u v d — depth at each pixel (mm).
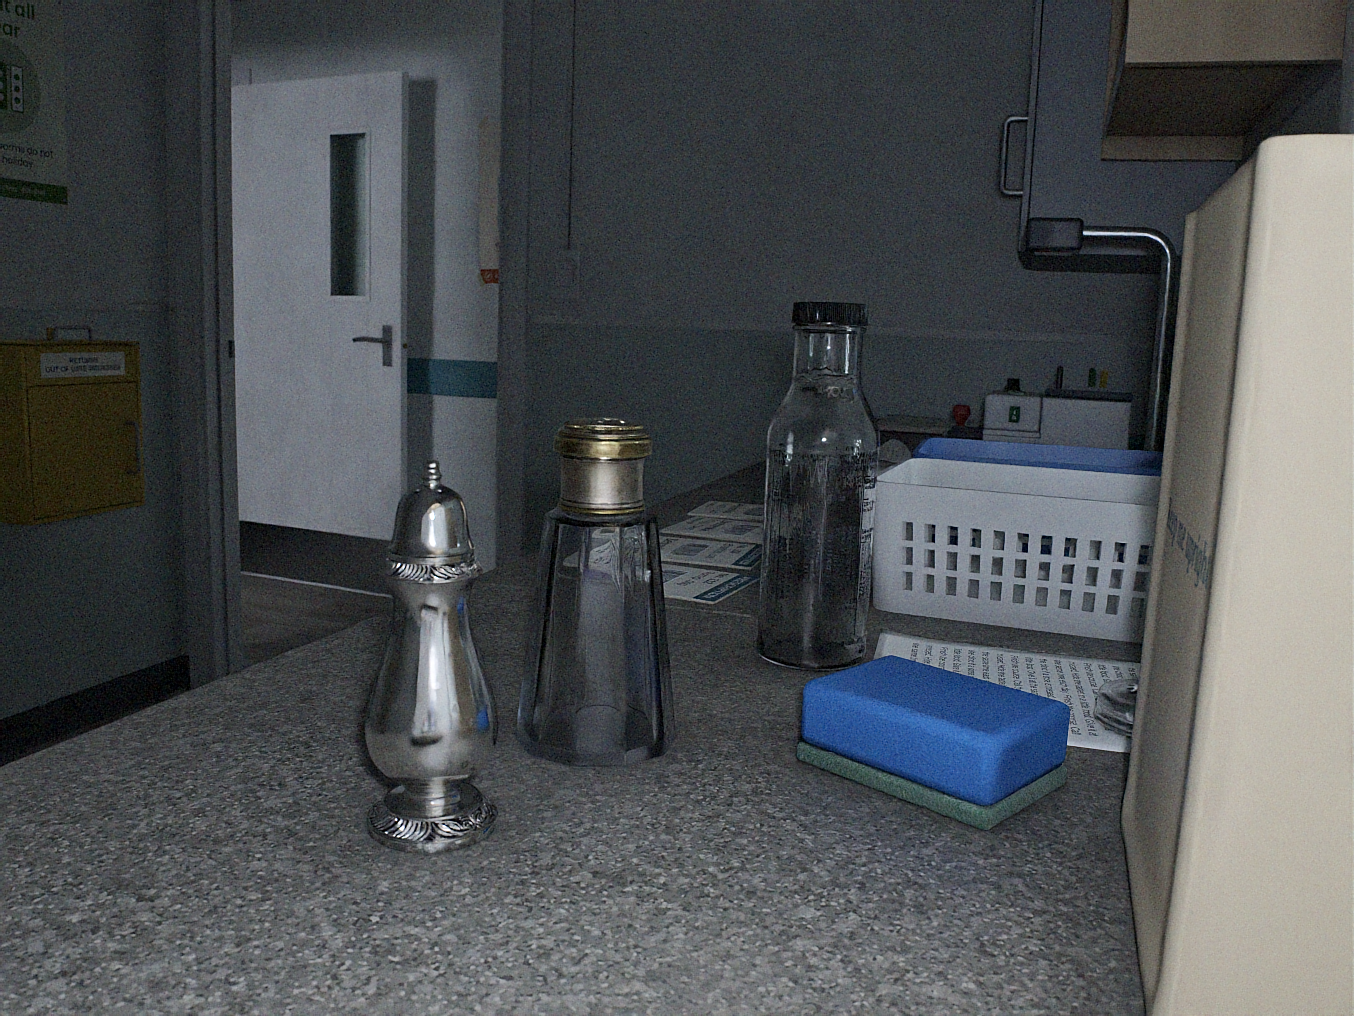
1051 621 666
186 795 396
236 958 296
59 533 2727
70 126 2643
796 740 476
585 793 414
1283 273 222
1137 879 332
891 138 2314
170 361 3035
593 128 2531
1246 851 239
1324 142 215
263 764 427
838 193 2367
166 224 2973
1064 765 456
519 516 2718
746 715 505
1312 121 1109
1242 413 232
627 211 2532
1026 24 2194
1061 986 297
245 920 315
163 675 3105
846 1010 284
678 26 2432
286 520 4457
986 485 817
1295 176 218
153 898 324
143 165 2876
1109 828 397
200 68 2874
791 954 310
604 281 2575
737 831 386
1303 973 239
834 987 294
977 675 575
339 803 396
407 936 311
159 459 3029
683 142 2465
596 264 2576
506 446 2705
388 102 3999
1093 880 357
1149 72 1184
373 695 365
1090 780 441
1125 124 1473
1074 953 313
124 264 2849
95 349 2500
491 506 4262
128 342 2584
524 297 2631
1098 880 357
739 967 302
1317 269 219
